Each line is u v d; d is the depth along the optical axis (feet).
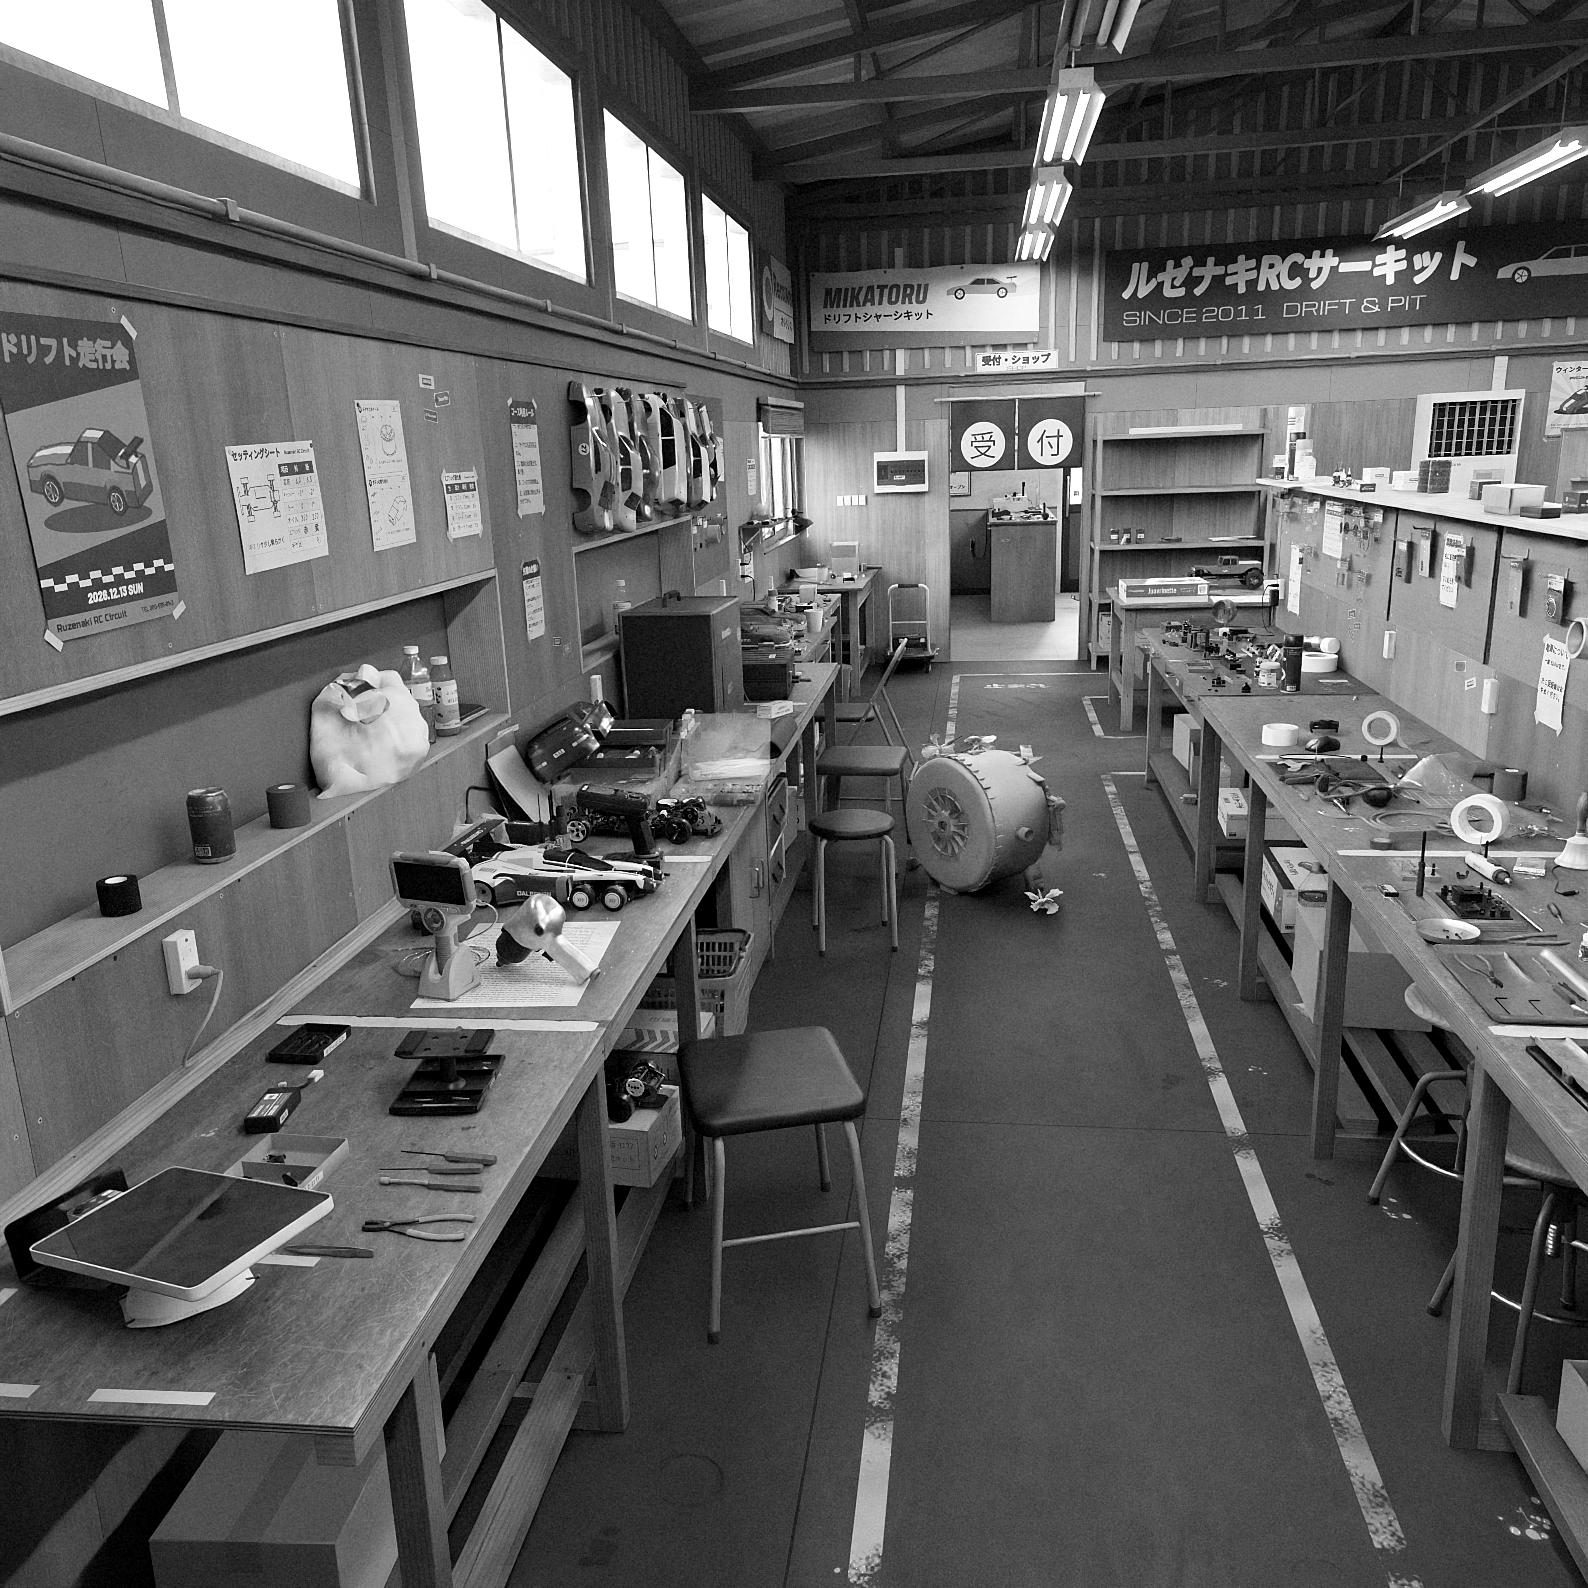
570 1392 7.691
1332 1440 7.611
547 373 12.579
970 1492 7.307
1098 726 25.903
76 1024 6.089
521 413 11.855
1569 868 9.379
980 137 30.405
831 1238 9.621
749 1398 8.062
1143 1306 8.782
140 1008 6.539
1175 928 15.332
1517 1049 6.744
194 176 7.844
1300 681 15.767
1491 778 11.301
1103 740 24.728
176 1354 4.808
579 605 15.114
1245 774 19.909
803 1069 8.978
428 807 9.875
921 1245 9.504
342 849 8.558
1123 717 25.329
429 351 9.910
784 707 15.440
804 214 30.792
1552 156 21.182
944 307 31.533
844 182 31.234
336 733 9.094
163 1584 6.057
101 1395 4.619
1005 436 32.098
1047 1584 6.728
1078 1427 7.750
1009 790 16.141
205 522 7.071
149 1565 6.685
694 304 21.369
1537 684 11.213
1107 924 15.524
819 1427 7.811
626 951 8.418
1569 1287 8.580
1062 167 21.136
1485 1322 7.321
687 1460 7.599
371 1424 4.547
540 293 13.865
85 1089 6.154
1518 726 11.595
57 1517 6.027
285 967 7.872
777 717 15.359
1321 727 13.613
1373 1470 7.393
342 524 8.561
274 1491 6.233
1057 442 31.982
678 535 18.751
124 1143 6.266
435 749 10.193
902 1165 10.542
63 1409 4.563
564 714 11.636
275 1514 6.102
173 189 7.337
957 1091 11.698
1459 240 29.803
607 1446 7.727
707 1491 7.375
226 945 7.264
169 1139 6.310
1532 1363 8.190
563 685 13.044
